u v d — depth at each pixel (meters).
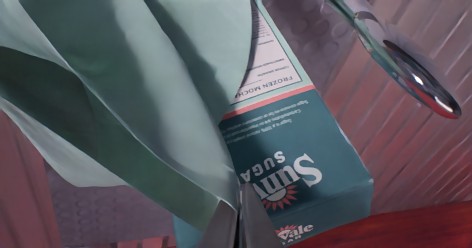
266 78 0.196
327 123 0.170
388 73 0.082
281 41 0.215
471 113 0.491
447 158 0.574
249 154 0.170
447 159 0.577
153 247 0.531
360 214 0.167
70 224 0.423
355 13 0.093
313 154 0.162
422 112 0.451
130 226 0.463
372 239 0.634
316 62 0.333
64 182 0.364
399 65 0.077
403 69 0.076
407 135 0.484
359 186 0.147
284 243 0.169
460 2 0.328
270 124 0.177
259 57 0.208
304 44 0.312
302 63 0.329
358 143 0.465
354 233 0.635
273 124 0.177
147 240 0.509
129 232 0.474
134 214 0.444
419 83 0.075
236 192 0.089
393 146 0.497
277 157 0.165
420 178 0.605
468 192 0.732
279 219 0.148
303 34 0.304
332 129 0.168
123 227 0.460
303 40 0.309
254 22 0.232
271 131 0.175
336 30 0.310
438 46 0.370
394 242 0.640
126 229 0.466
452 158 0.579
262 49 0.212
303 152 0.164
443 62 0.387
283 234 0.160
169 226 0.491
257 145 0.172
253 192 0.088
